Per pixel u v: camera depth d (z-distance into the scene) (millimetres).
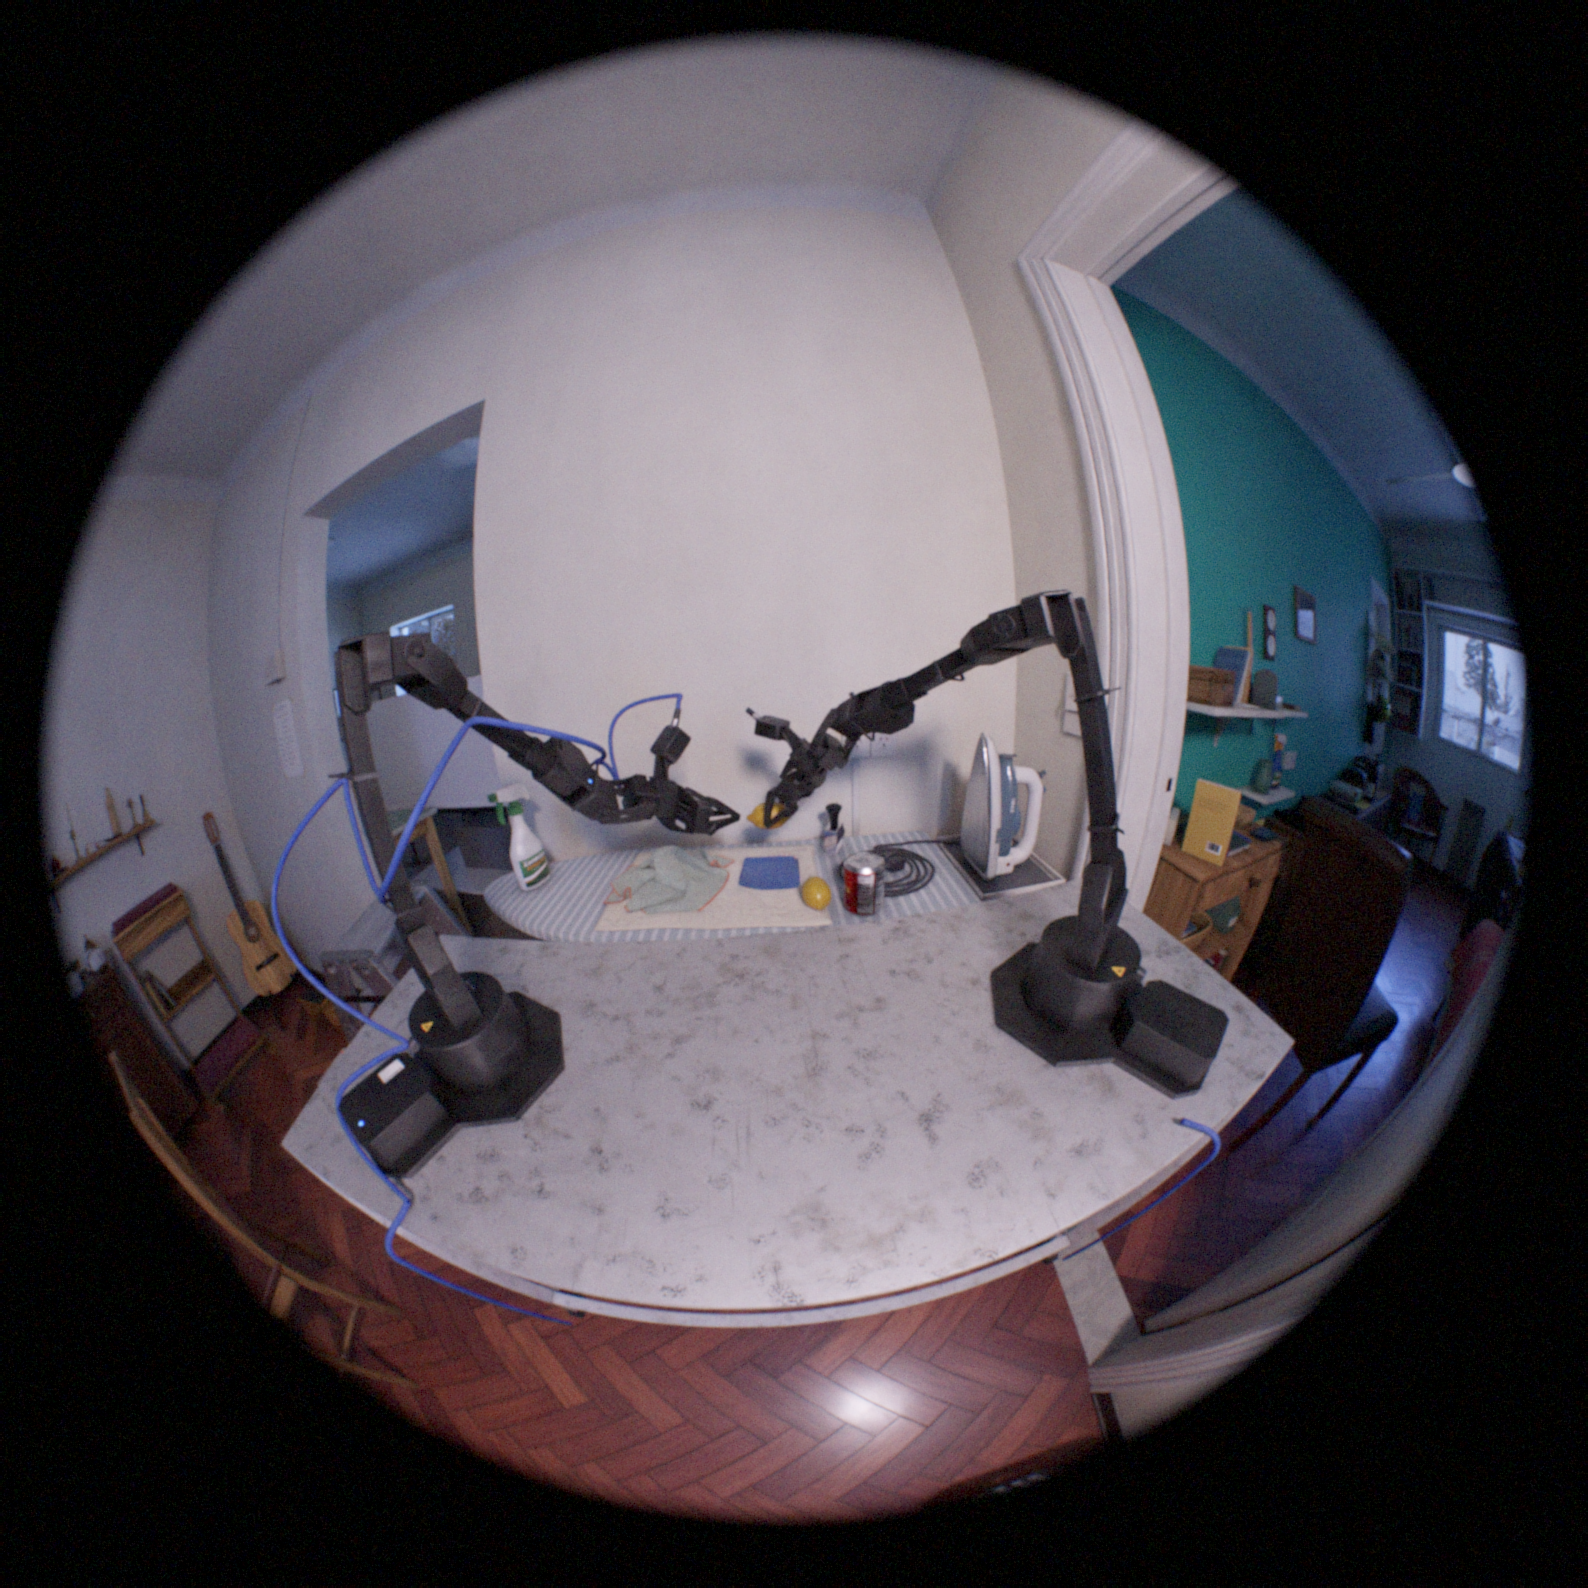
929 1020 403
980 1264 142
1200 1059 203
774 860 856
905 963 500
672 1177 241
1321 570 737
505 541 774
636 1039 396
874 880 642
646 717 914
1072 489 555
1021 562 795
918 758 959
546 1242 157
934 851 861
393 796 1732
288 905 1080
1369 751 1158
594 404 686
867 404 716
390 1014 353
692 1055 378
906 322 630
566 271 503
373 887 265
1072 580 635
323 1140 140
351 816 248
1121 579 498
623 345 633
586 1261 150
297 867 1016
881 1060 360
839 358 674
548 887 787
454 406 628
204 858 679
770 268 564
